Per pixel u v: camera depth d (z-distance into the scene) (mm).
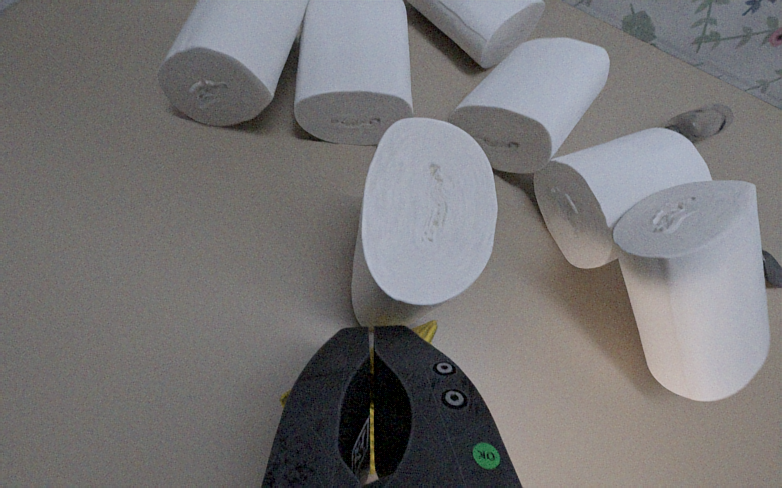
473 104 307
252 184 309
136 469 221
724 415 298
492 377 279
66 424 224
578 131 399
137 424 230
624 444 276
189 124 321
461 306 297
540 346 295
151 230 279
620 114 422
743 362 239
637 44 482
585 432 274
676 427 288
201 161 309
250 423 240
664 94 450
